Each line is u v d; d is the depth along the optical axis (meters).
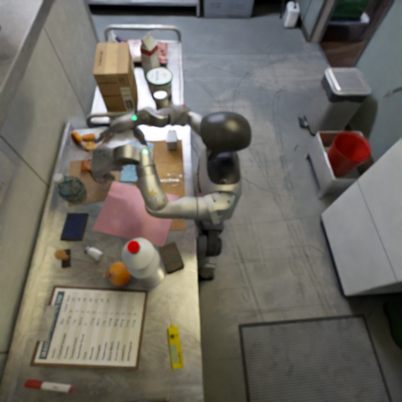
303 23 3.226
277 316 1.652
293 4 3.131
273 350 1.554
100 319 0.814
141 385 0.743
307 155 2.235
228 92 2.633
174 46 1.607
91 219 0.979
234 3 3.143
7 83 0.421
